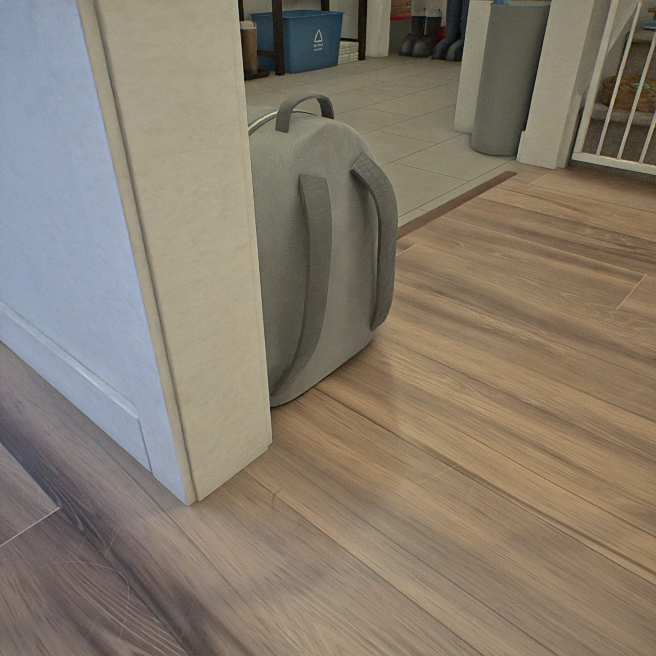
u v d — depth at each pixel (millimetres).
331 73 3359
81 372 754
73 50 415
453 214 1483
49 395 866
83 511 683
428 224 1427
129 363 612
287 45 3257
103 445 776
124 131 442
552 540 647
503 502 692
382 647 547
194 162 500
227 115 509
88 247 587
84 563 624
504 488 710
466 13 3640
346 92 2872
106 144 441
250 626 564
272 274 704
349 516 675
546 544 643
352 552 634
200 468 669
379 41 3841
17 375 908
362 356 949
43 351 831
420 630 561
